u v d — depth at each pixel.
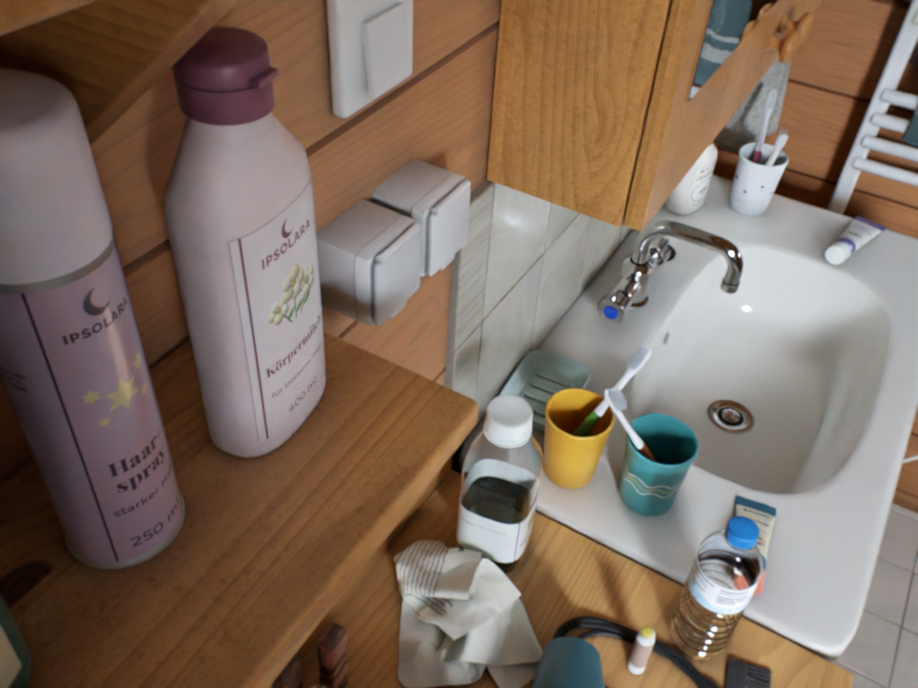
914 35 1.461
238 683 0.364
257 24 0.472
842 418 1.262
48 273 0.293
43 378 0.321
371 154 0.622
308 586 0.398
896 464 1.054
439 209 0.632
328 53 0.535
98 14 0.287
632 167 0.731
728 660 0.853
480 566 0.864
